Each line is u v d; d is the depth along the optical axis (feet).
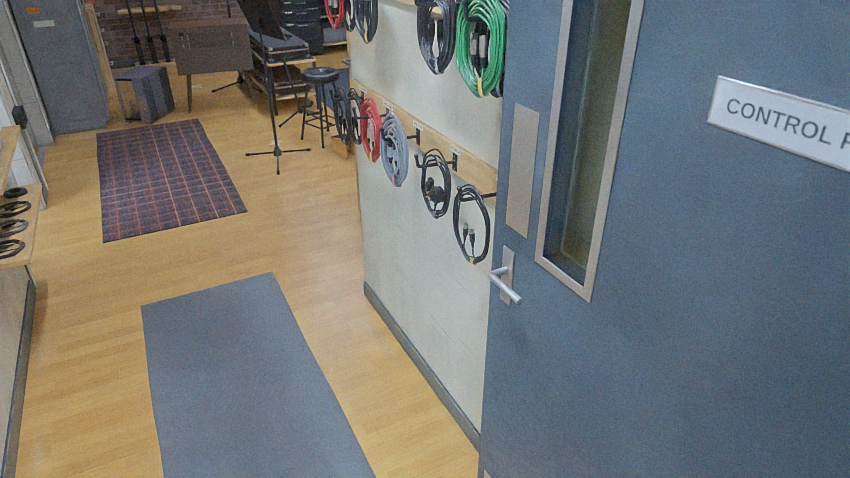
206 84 21.858
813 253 2.462
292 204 13.148
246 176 14.510
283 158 15.504
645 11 2.929
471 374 6.922
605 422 4.059
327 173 14.626
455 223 5.499
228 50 18.265
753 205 2.656
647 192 3.206
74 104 17.015
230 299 9.998
